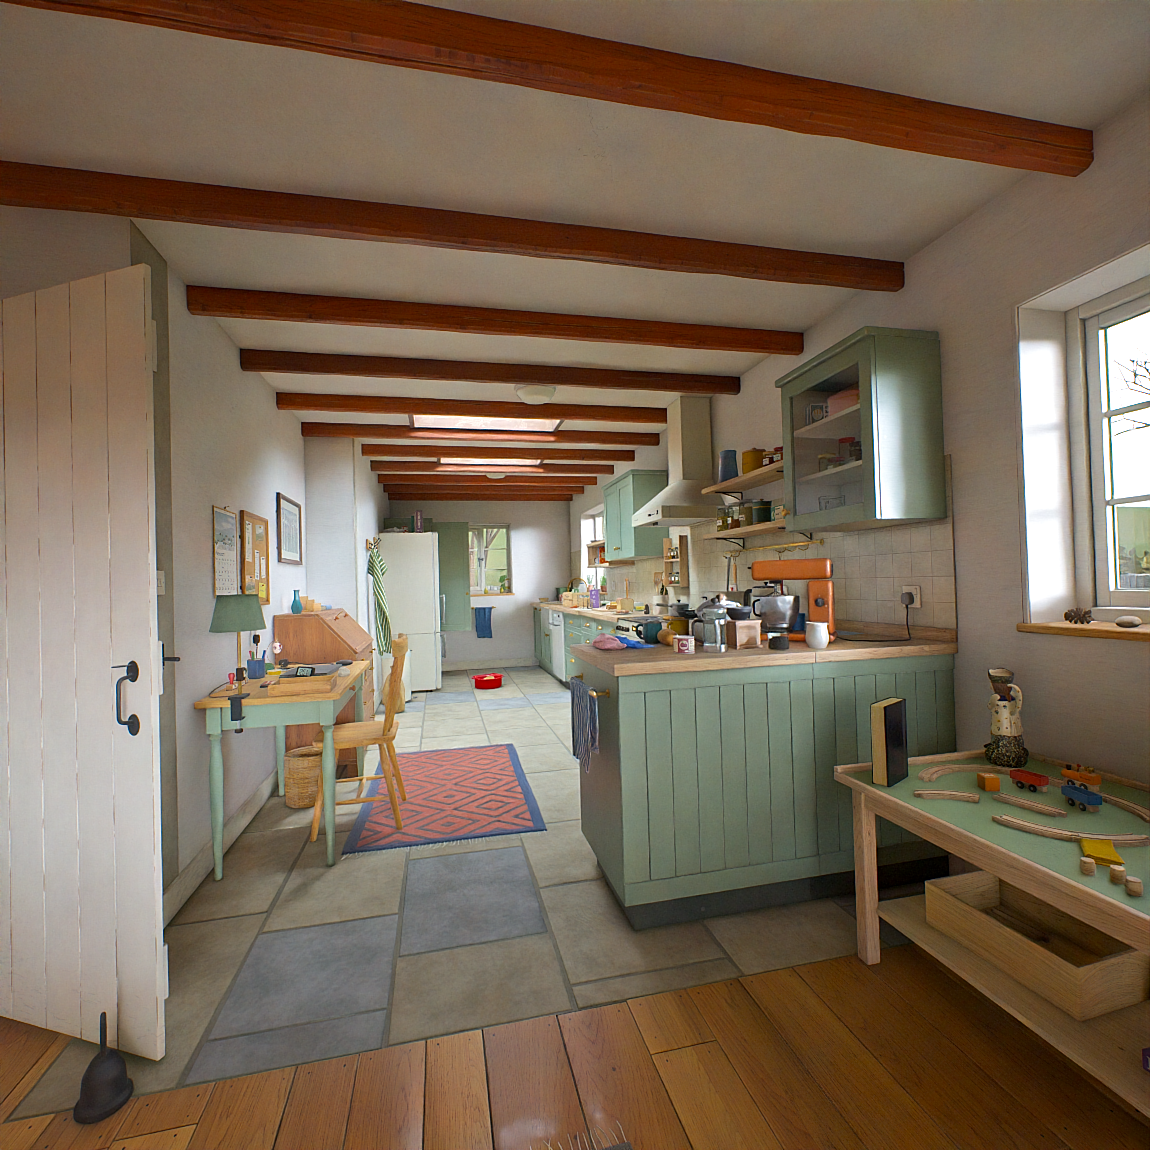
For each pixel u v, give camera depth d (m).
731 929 1.948
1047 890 1.229
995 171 1.857
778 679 2.026
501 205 1.958
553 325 2.743
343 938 1.959
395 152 1.703
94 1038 1.518
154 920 1.458
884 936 1.887
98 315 1.529
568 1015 1.581
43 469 1.588
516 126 1.620
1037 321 1.950
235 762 2.833
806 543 2.953
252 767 3.084
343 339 2.966
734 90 1.438
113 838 1.502
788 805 2.030
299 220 1.867
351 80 1.457
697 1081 1.362
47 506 1.583
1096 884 1.131
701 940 1.893
